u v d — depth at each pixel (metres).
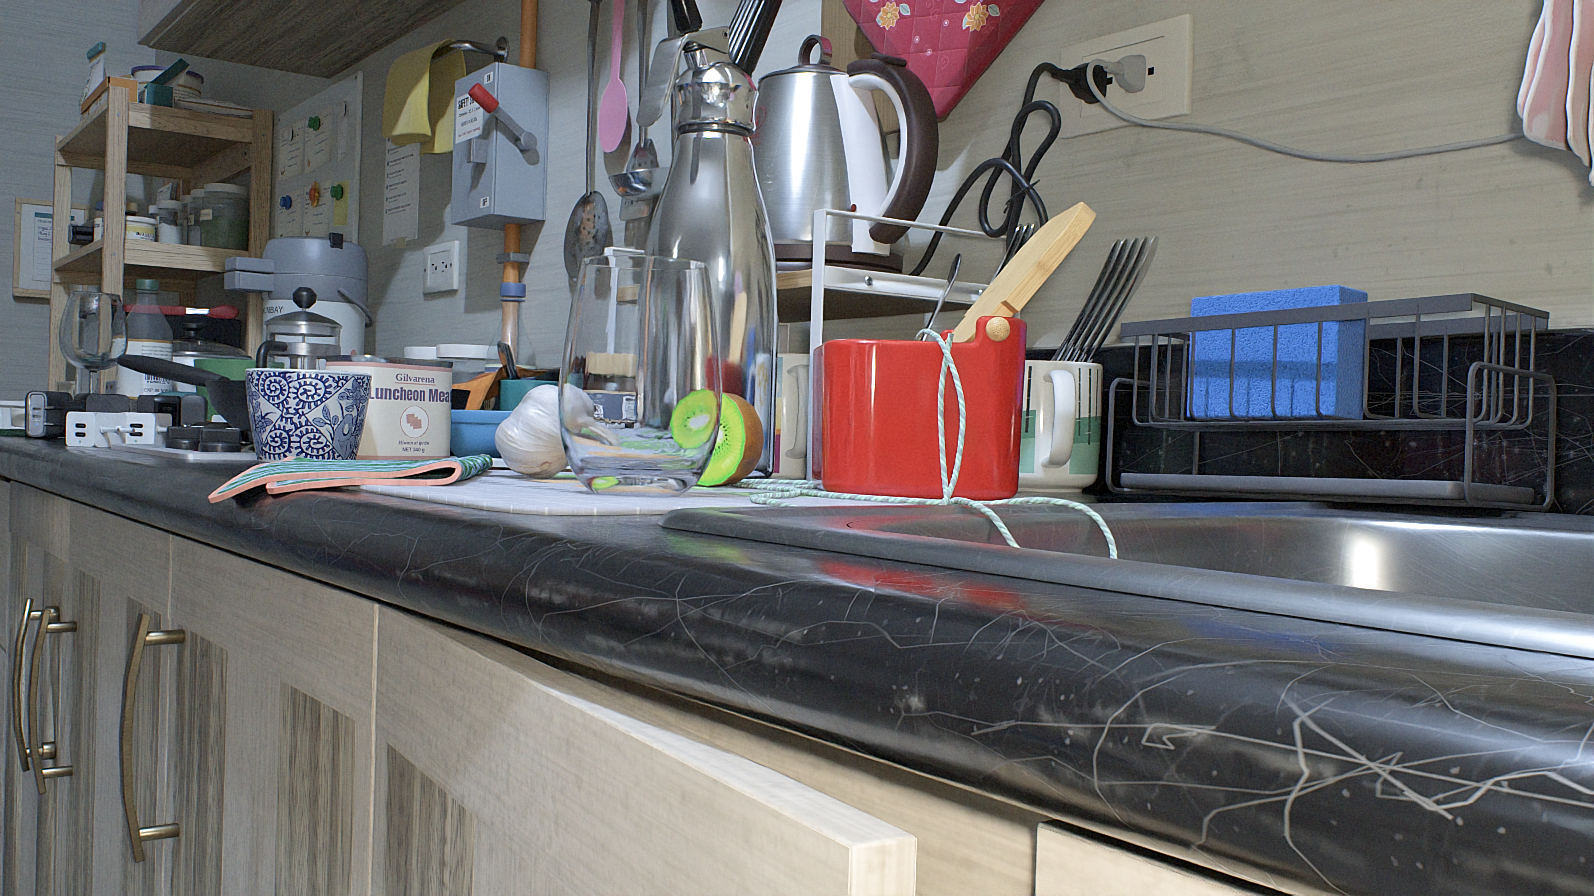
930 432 0.720
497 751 0.479
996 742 0.276
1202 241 0.967
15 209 3.469
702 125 0.918
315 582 0.704
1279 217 0.918
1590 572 0.615
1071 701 0.262
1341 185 0.882
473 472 0.779
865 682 0.308
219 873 0.837
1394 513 0.736
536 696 0.446
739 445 0.786
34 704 1.214
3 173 3.461
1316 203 0.896
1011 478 0.731
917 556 0.399
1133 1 1.021
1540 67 0.579
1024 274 0.730
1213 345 0.851
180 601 0.929
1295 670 0.237
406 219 2.178
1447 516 0.720
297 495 0.677
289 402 0.942
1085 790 0.258
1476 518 0.708
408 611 0.606
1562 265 0.772
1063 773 0.262
